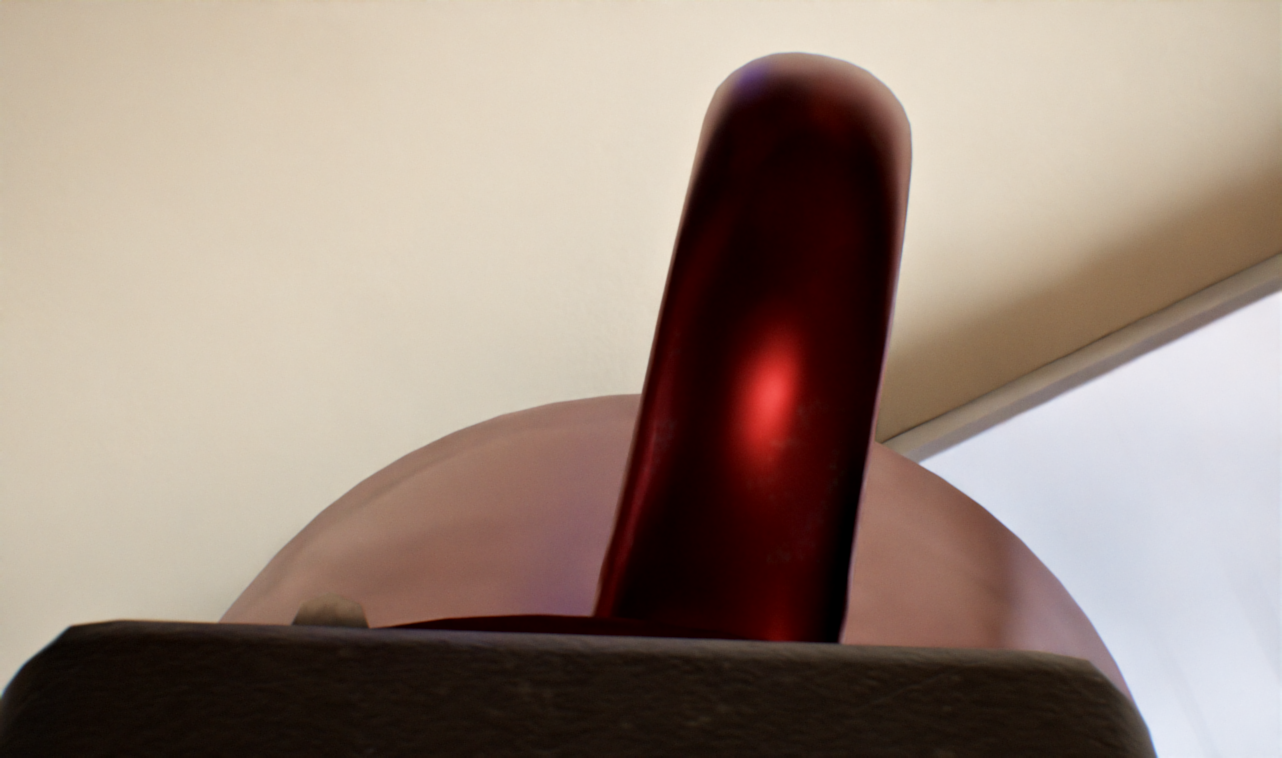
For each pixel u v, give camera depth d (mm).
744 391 143
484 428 203
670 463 144
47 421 351
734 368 143
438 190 345
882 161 150
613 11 340
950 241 342
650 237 344
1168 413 327
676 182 343
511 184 344
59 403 351
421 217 345
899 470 199
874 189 148
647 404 145
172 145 345
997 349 344
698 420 143
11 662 356
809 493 144
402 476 197
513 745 71
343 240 346
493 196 344
